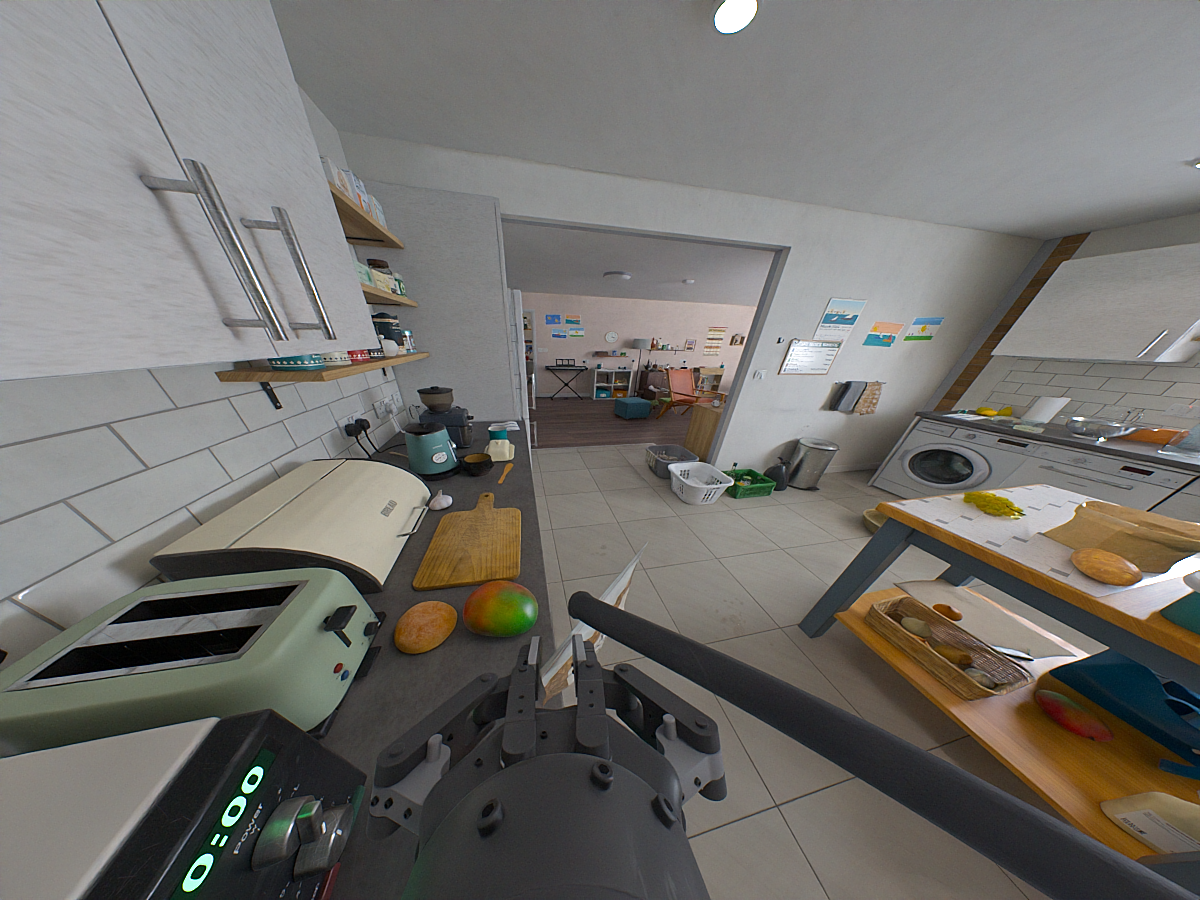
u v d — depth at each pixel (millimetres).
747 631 1258
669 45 749
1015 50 736
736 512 2138
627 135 1084
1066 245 1902
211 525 486
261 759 194
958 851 722
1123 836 626
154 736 188
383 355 978
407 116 1021
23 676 288
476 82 876
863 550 1009
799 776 840
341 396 982
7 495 335
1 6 166
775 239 1624
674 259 2712
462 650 447
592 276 3559
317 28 733
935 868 698
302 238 398
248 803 184
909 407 2598
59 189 183
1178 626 531
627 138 1100
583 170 1306
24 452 349
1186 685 527
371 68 840
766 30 706
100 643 296
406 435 906
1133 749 764
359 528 565
